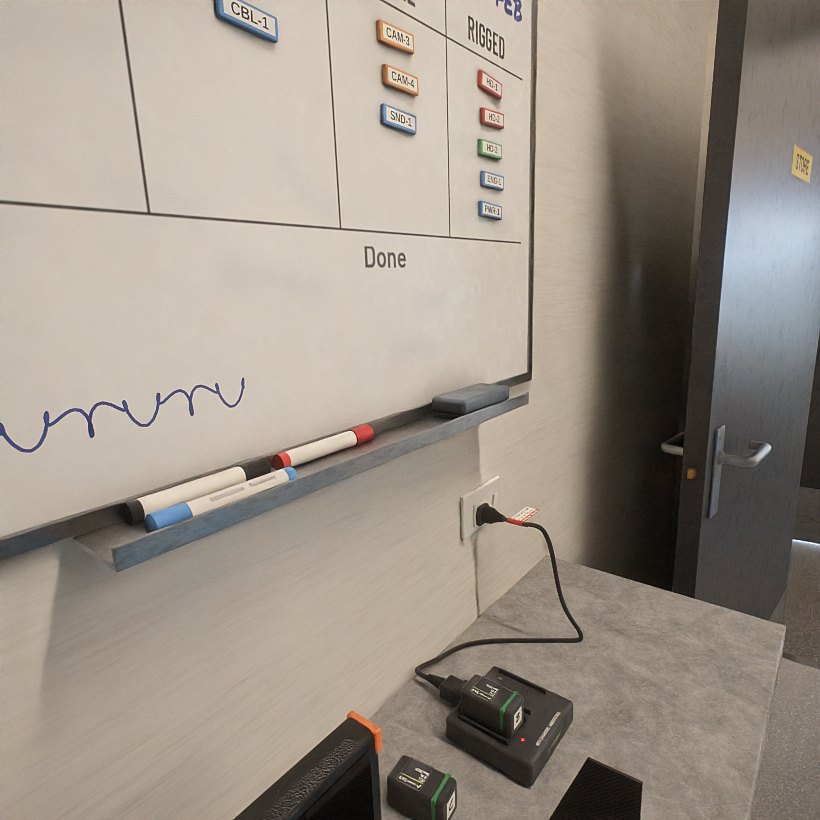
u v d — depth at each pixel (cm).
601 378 131.1
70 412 39.7
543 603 97.5
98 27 38.4
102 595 44.4
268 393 53.2
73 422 39.9
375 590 72.1
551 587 102.5
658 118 143.0
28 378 37.4
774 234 114.3
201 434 48.1
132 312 42.3
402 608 77.3
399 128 63.0
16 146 35.5
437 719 72.4
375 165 61.3
